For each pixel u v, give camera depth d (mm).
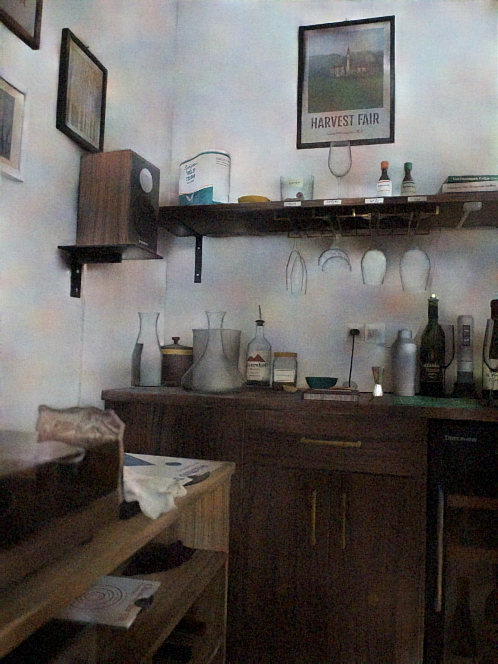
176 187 1945
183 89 1963
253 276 1850
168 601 999
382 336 1696
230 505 1360
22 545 541
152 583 1062
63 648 661
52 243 1250
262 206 1529
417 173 1731
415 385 1580
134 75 1652
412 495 1229
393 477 1243
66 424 854
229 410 1376
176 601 1000
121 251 1284
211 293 1885
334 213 1550
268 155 1864
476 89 1699
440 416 1223
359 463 1264
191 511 1295
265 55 1890
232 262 1873
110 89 1505
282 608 1288
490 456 1218
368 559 1245
